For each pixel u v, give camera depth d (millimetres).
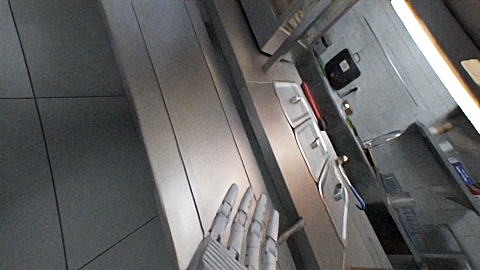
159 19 374
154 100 290
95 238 747
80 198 760
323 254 411
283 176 412
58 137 785
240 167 384
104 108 943
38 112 777
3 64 769
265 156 439
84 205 760
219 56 521
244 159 401
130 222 841
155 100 292
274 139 449
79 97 889
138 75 287
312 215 445
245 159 408
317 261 382
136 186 910
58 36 933
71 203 738
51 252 668
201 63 423
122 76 279
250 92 449
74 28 1000
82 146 825
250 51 558
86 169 805
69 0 1042
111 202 820
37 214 677
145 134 258
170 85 327
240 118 495
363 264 572
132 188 894
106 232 775
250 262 134
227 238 294
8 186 662
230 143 390
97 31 1081
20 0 892
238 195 348
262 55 632
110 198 823
